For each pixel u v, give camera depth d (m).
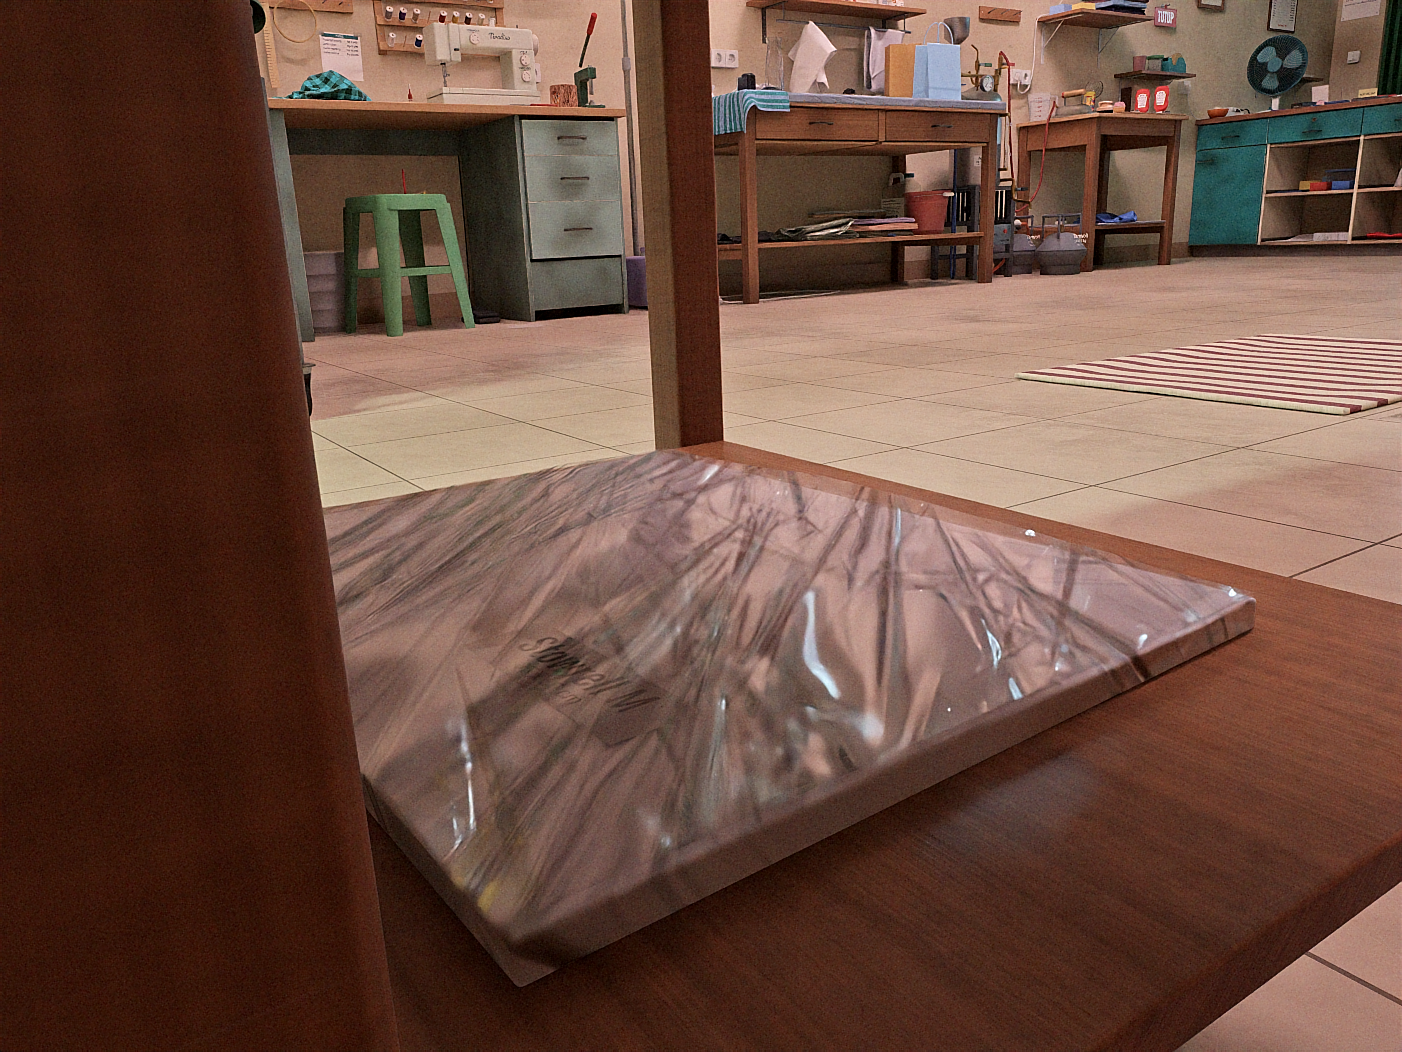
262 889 0.052
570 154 3.807
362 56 3.913
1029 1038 0.179
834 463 1.350
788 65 4.953
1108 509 1.086
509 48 3.792
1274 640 0.340
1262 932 0.204
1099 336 2.636
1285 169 6.544
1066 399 1.749
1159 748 0.274
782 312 3.820
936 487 1.206
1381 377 1.795
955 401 1.776
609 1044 0.182
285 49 3.767
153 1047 0.051
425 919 0.218
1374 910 0.453
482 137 3.937
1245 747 0.273
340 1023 0.056
